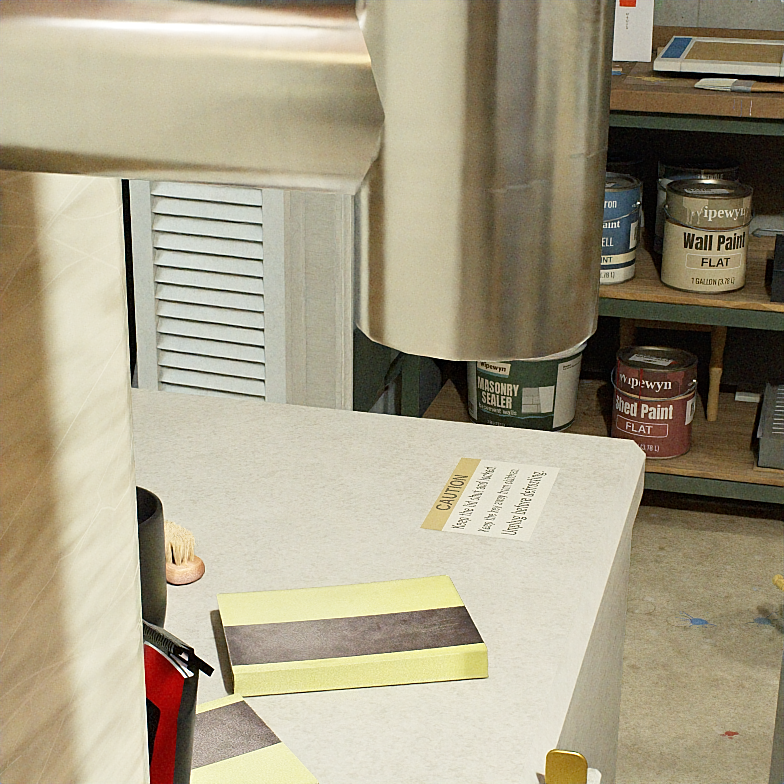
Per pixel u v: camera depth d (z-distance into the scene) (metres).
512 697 0.996
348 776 0.912
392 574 1.155
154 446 1.383
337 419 1.449
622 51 3.312
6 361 0.164
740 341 3.693
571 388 3.396
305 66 0.132
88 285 0.181
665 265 3.178
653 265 3.332
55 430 0.177
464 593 1.128
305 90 0.133
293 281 2.887
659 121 3.009
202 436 1.406
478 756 0.933
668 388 3.224
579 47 0.128
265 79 0.133
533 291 0.133
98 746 0.197
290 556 1.181
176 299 2.889
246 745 0.906
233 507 1.263
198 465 1.344
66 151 0.141
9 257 0.163
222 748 0.903
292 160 0.136
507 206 0.130
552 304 0.134
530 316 0.134
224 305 2.857
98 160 0.142
